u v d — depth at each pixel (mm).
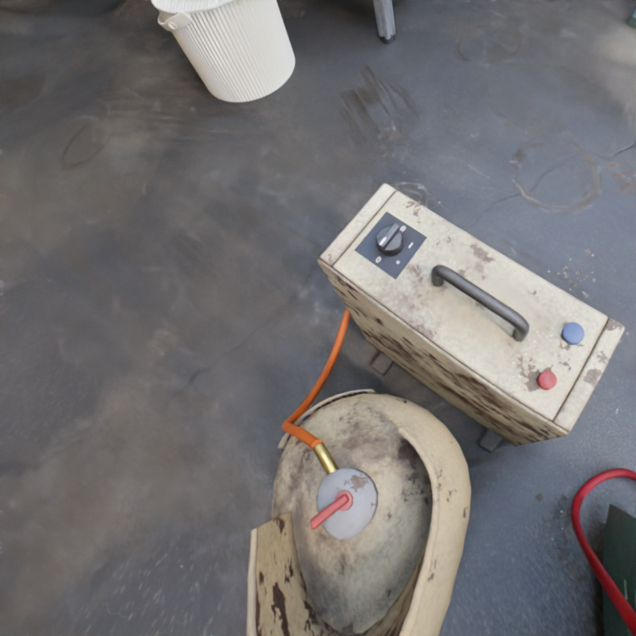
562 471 702
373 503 389
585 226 983
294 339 884
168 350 878
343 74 1333
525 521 666
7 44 1601
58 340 900
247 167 1151
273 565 397
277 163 1152
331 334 885
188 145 1212
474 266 495
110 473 756
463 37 1392
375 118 1219
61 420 813
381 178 1099
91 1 1743
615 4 1437
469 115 1200
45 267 1010
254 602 364
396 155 1138
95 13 1680
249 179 1128
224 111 1278
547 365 428
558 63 1292
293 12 1537
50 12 1726
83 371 857
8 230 1084
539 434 467
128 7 1670
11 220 1102
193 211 1083
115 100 1349
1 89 1439
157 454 760
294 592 413
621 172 1058
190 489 726
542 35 1370
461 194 1055
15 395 852
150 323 915
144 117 1291
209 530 696
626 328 843
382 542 424
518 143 1132
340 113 1240
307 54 1400
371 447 484
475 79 1279
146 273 989
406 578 430
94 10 1695
